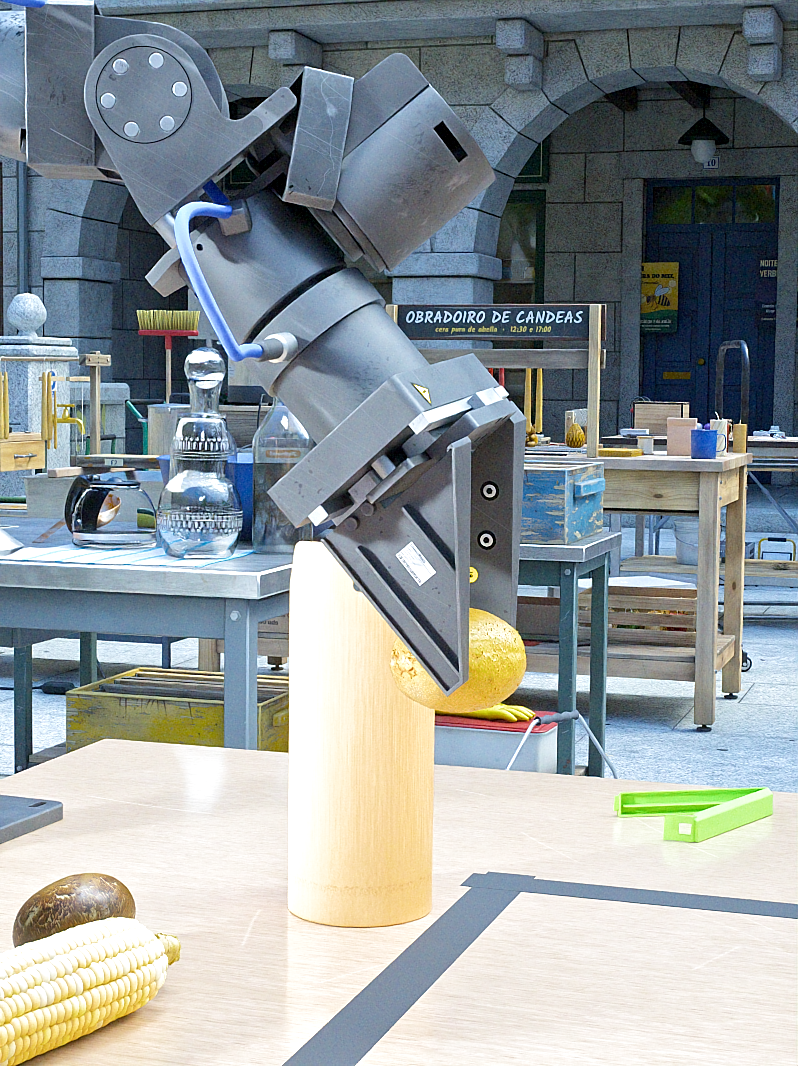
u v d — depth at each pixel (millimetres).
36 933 890
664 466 5782
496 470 765
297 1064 784
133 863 1106
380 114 724
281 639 6272
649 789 1324
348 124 724
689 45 12806
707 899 1041
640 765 5316
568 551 4044
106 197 14571
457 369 751
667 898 1042
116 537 2634
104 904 896
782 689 6674
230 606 2401
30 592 2502
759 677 6937
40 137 719
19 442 7558
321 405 728
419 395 698
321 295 725
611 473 5879
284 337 716
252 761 1405
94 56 715
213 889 1052
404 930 977
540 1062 790
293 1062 786
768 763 5367
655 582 7172
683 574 8367
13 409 8217
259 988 882
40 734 5673
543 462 4453
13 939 903
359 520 727
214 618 2422
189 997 868
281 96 712
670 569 8383
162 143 713
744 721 6033
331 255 741
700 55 12789
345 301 727
